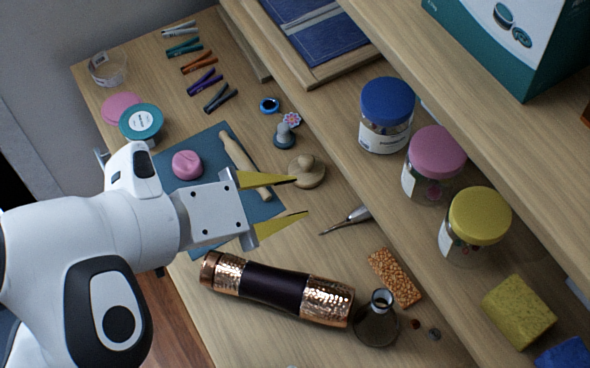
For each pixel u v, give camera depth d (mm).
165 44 1506
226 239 732
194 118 1388
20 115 1571
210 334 1135
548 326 721
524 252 818
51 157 1743
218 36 1513
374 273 1185
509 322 730
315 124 936
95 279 551
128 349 553
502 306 735
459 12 585
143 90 1435
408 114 832
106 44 1542
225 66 1463
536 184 526
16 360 608
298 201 1271
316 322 1140
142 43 1510
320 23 1031
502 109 567
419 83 591
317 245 1219
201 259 1213
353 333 1127
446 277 804
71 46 1492
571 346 706
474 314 777
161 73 1459
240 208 721
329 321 1088
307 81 958
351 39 1012
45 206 569
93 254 571
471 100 574
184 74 1451
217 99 1395
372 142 874
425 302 1152
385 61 994
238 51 1485
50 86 1551
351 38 1013
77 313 537
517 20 519
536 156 540
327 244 1220
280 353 1113
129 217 604
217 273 1123
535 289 791
